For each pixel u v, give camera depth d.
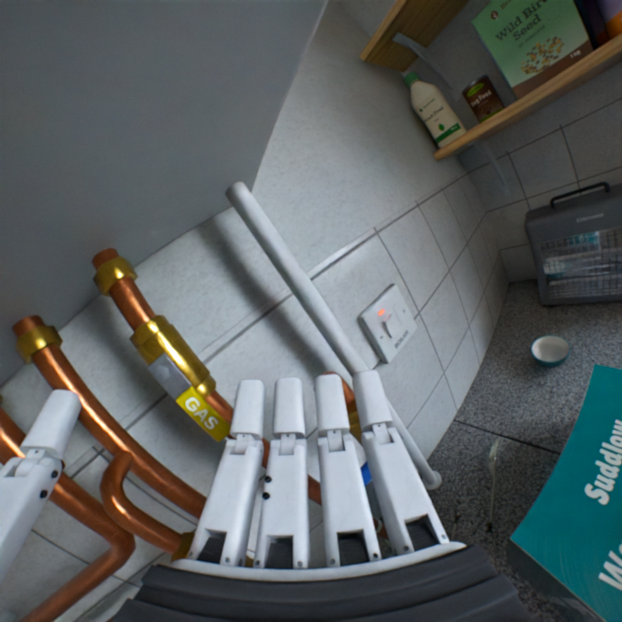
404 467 0.059
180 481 0.125
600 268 0.246
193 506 0.119
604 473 0.060
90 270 0.106
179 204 0.132
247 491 0.055
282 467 0.064
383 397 0.089
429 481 0.286
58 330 0.118
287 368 0.225
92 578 0.067
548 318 0.381
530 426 0.251
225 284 0.205
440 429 0.363
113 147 0.054
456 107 0.393
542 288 0.391
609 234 0.207
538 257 0.363
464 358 0.404
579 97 0.182
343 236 0.271
